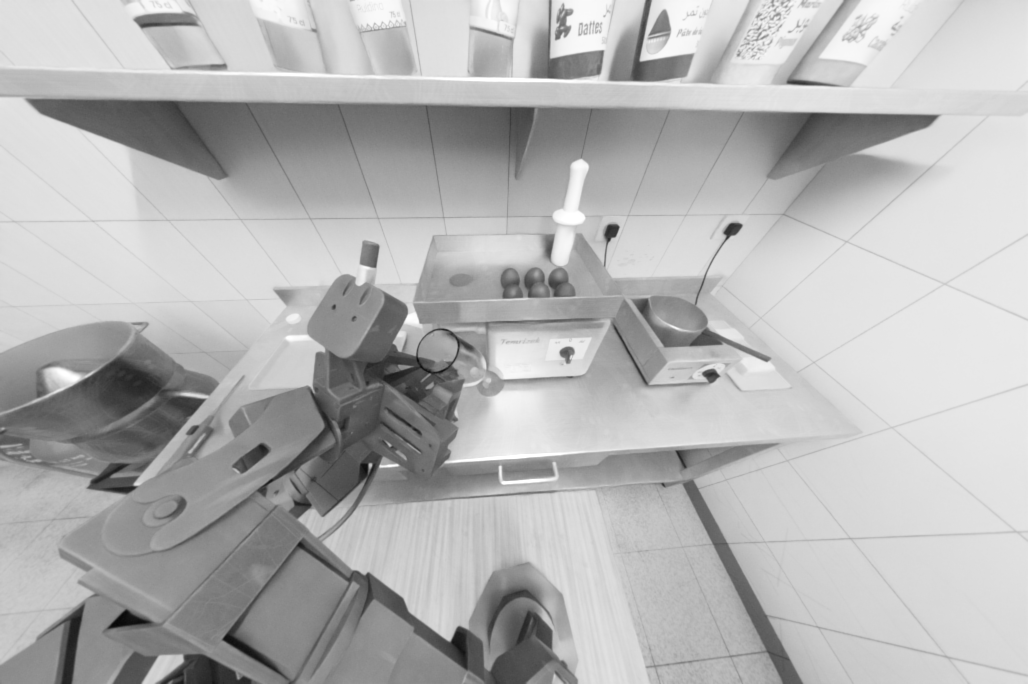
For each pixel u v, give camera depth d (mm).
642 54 414
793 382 708
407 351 765
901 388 582
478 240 624
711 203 757
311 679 106
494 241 630
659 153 649
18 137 540
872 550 636
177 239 724
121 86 311
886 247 596
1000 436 470
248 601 101
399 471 612
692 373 648
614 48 505
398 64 389
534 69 519
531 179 673
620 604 502
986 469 485
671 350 627
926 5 492
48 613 929
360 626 125
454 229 760
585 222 774
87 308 878
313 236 745
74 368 674
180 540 93
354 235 752
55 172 589
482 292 522
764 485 884
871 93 370
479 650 165
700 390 684
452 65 506
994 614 482
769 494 869
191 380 874
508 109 563
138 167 593
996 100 387
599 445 575
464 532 578
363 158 611
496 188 683
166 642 92
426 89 333
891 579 607
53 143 551
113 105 429
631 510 1186
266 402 142
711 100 362
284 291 858
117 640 102
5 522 1115
